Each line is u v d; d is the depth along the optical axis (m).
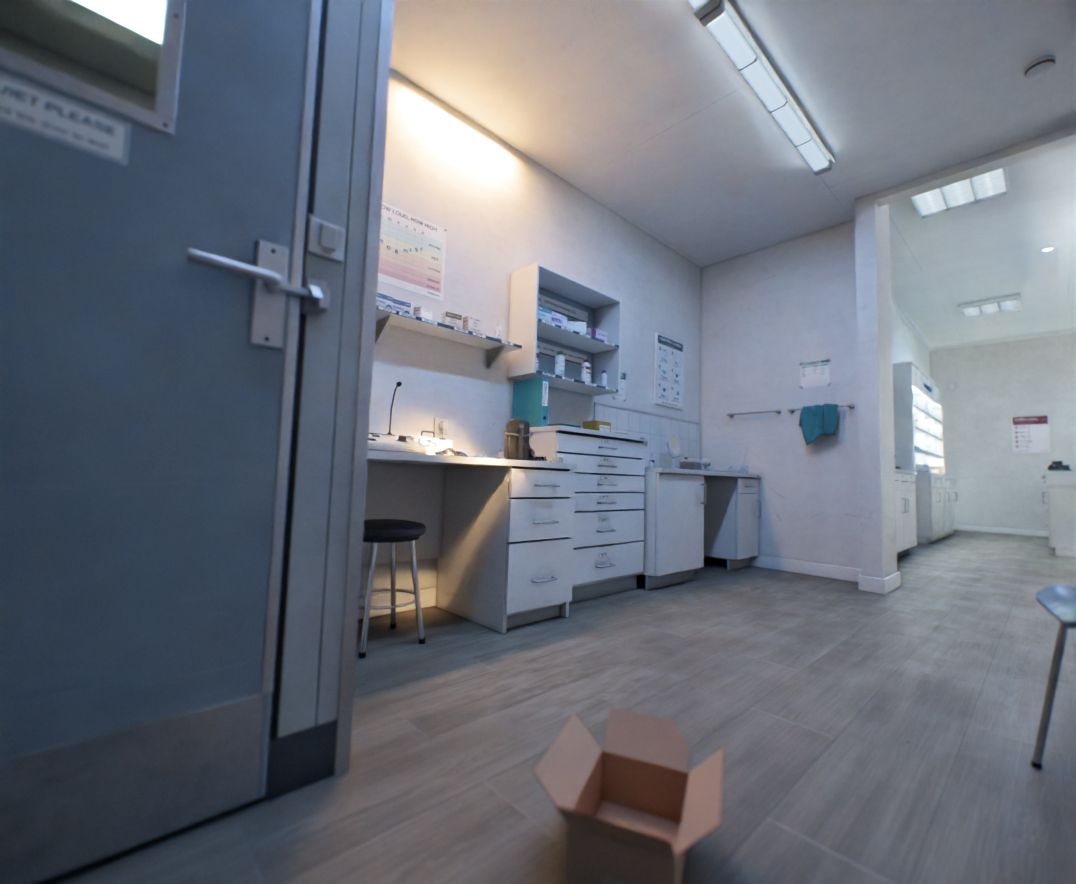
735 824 0.974
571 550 2.390
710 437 4.410
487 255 2.840
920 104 2.573
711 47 2.276
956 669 1.857
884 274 3.468
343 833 0.915
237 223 0.991
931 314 7.187
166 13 0.920
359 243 1.171
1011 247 5.144
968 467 8.372
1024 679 1.780
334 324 1.124
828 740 1.307
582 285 3.058
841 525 3.604
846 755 1.237
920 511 6.168
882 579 3.142
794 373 3.924
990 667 1.890
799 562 3.779
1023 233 4.858
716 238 4.055
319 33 1.126
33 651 0.775
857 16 2.103
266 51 1.039
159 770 0.876
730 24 2.098
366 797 1.018
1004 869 0.880
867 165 3.074
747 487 3.902
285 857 0.854
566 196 3.331
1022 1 2.016
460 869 0.841
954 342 8.510
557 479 2.339
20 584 0.767
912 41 2.212
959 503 8.423
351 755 1.167
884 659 1.940
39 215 0.796
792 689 1.626
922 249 5.249
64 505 0.805
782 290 4.042
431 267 2.575
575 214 3.390
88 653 0.819
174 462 0.907
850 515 3.567
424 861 0.855
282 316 1.036
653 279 4.040
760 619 2.455
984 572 4.101
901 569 4.115
